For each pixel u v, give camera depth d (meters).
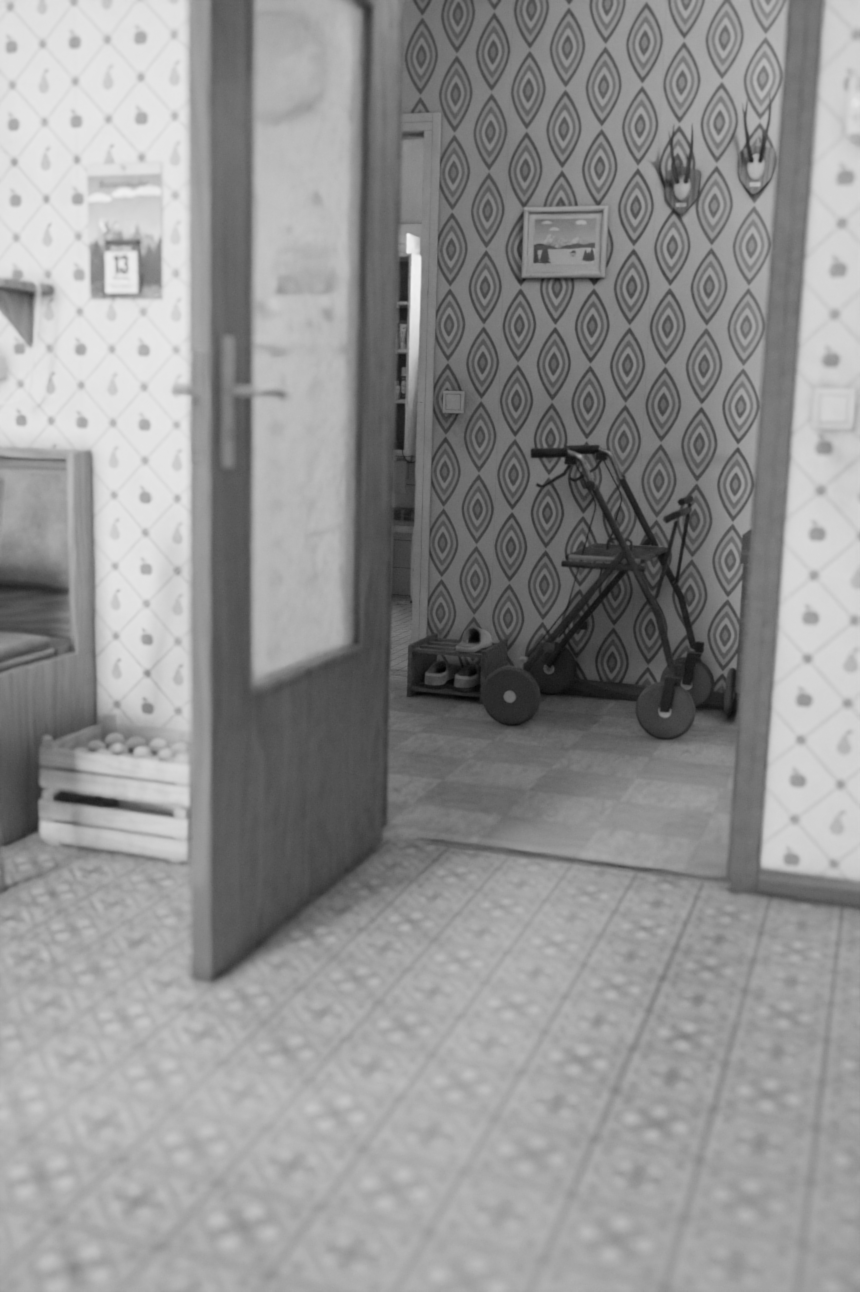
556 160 4.665
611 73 4.559
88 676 3.388
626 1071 2.136
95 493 3.339
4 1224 1.699
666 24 4.476
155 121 3.126
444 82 4.750
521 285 4.775
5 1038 2.189
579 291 4.711
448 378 4.918
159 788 3.024
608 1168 1.861
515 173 4.719
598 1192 1.803
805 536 2.795
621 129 4.577
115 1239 1.674
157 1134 1.916
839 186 2.666
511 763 3.969
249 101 2.266
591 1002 2.381
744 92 4.430
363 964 2.516
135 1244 1.666
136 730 3.353
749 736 2.890
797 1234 1.722
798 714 2.858
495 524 4.948
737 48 4.416
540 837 3.291
